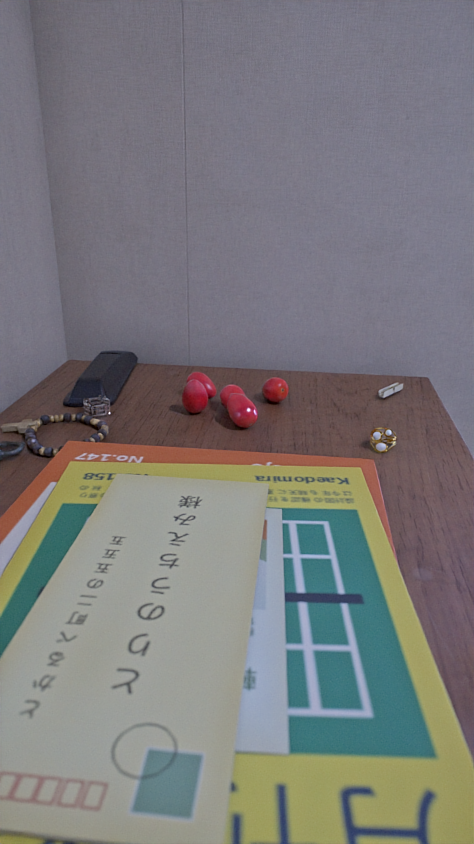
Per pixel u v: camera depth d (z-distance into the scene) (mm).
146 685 218
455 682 254
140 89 574
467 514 377
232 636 241
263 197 599
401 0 525
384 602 265
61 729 201
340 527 320
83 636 240
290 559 293
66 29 562
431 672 229
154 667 226
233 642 238
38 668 225
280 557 294
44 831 171
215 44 553
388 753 198
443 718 210
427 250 601
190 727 202
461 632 281
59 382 593
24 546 300
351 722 208
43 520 322
